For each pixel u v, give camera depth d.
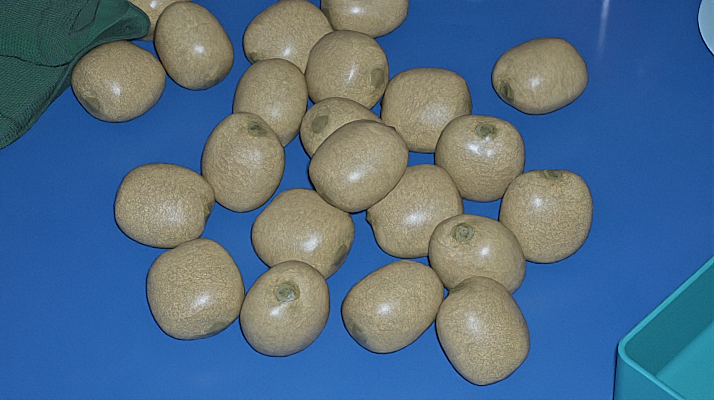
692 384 0.791
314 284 0.781
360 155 0.805
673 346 0.788
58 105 0.930
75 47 0.933
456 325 0.768
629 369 0.734
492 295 0.775
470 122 0.847
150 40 0.955
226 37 0.913
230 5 0.984
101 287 0.842
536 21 0.970
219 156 0.848
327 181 0.808
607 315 0.824
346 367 0.806
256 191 0.849
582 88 0.901
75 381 0.803
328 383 0.800
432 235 0.810
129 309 0.832
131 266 0.851
